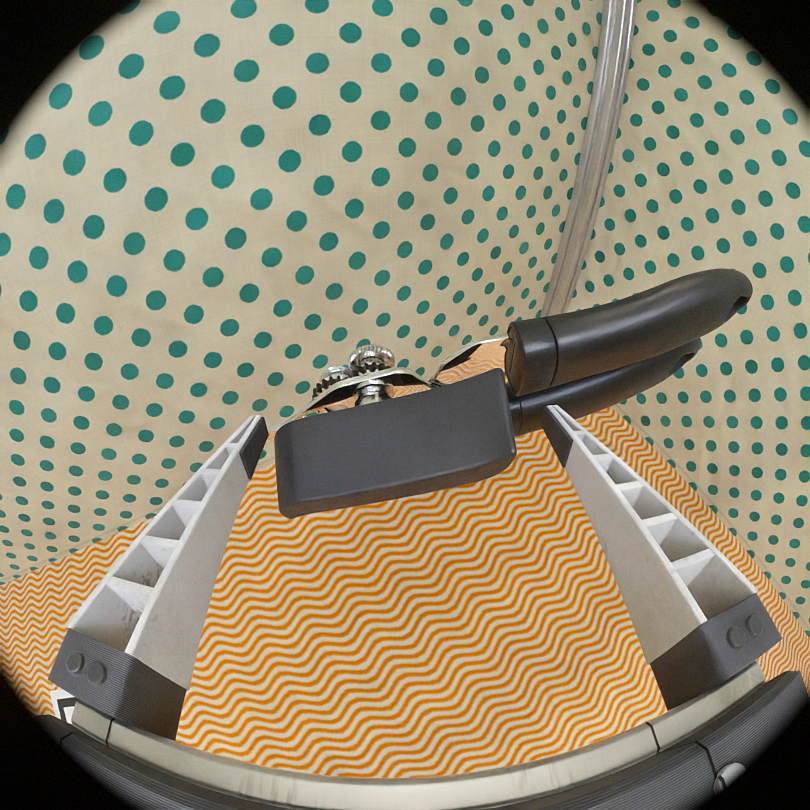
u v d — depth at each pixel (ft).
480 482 1.322
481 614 0.983
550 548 1.136
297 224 0.783
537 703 0.766
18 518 0.665
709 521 1.158
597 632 0.911
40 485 0.694
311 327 1.031
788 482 0.808
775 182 0.527
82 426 0.723
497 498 1.276
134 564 0.171
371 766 0.630
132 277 0.608
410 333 1.290
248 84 0.467
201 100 0.438
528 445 1.446
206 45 0.348
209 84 0.421
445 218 1.011
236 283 0.796
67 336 0.565
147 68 0.314
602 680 0.791
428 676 0.844
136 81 0.320
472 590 1.039
